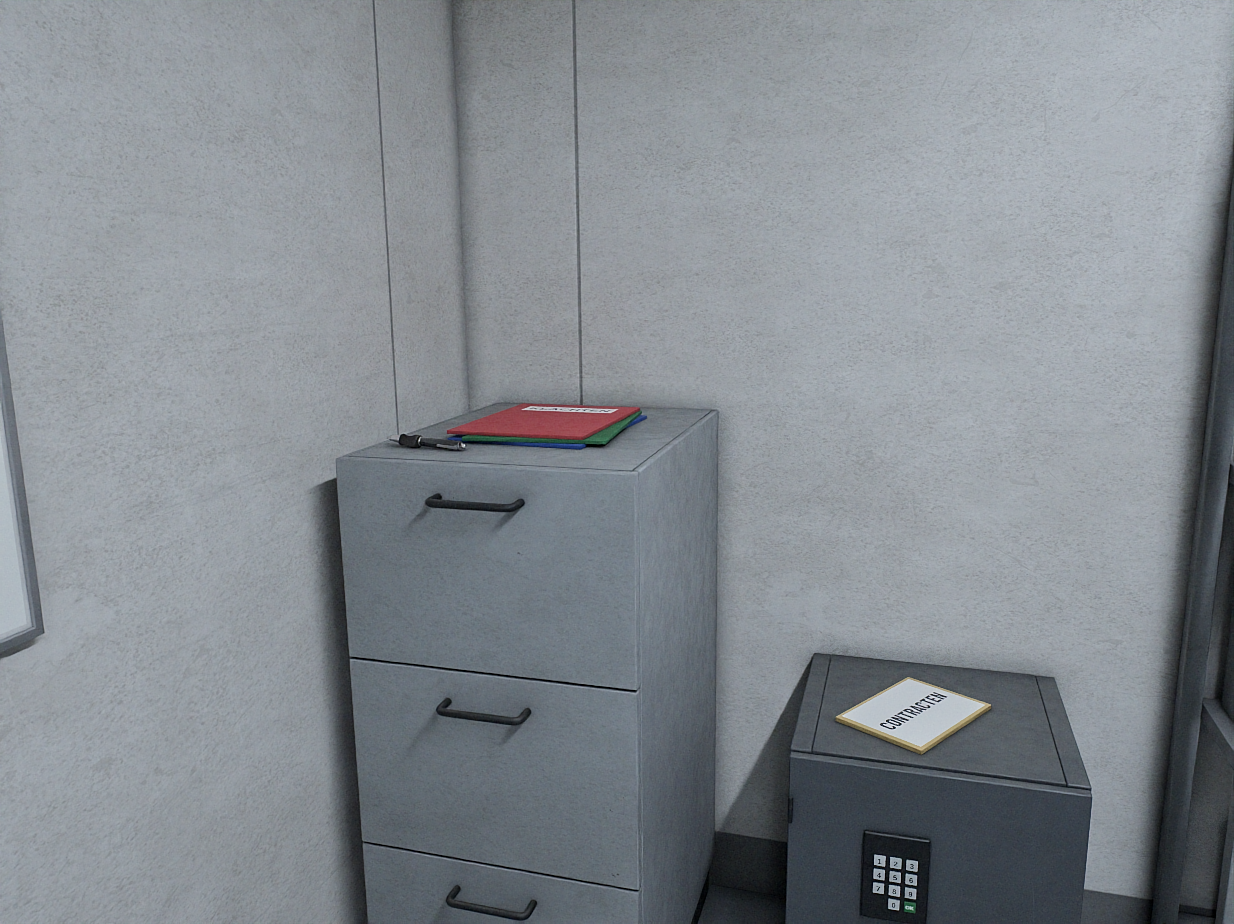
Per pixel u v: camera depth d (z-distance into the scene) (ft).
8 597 3.236
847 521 6.088
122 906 3.851
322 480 5.043
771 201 5.847
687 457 5.332
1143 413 5.483
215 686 4.320
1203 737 5.724
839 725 5.296
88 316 3.560
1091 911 6.117
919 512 5.949
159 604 3.969
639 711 4.587
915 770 4.844
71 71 3.439
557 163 6.183
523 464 4.544
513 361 6.533
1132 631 5.724
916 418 5.846
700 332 6.126
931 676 5.903
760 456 6.169
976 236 5.556
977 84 5.405
